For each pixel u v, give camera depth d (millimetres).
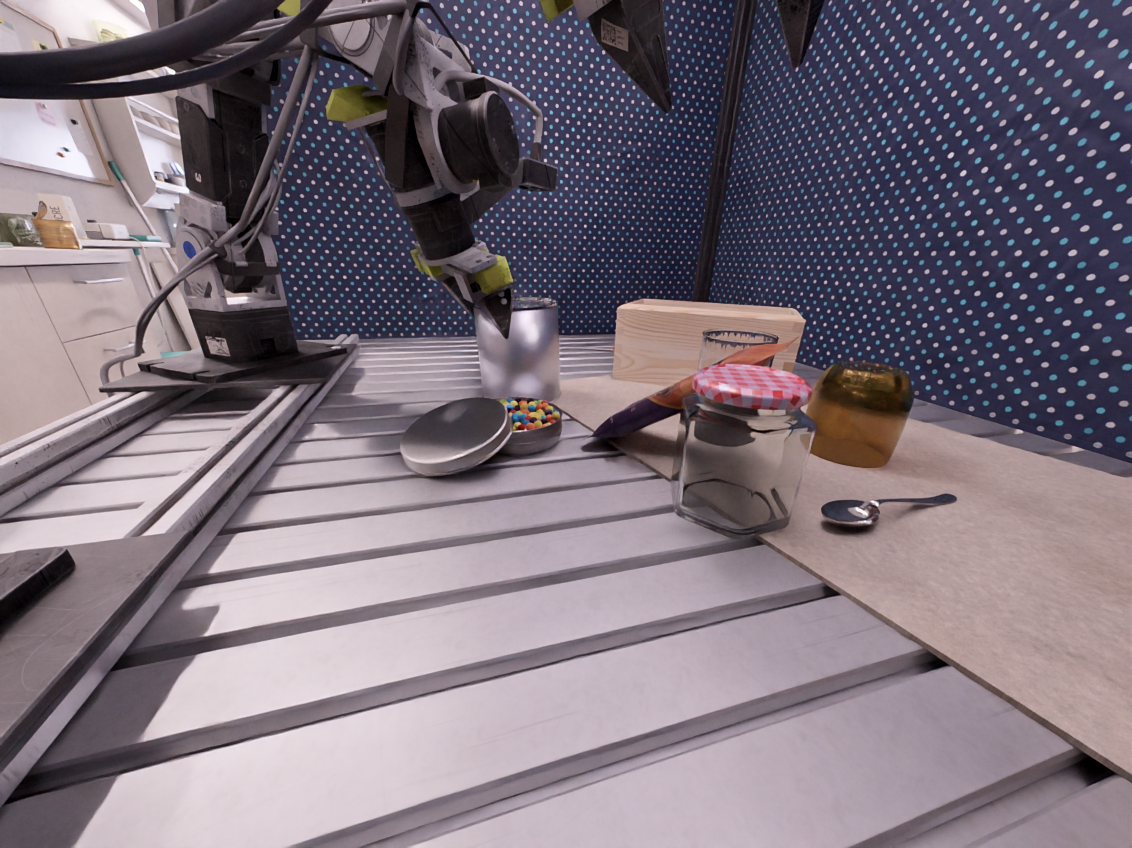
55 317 1268
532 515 300
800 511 309
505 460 379
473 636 204
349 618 218
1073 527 301
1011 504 327
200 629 204
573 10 754
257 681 180
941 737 168
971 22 501
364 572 242
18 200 1545
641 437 427
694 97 866
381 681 182
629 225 931
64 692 163
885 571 251
